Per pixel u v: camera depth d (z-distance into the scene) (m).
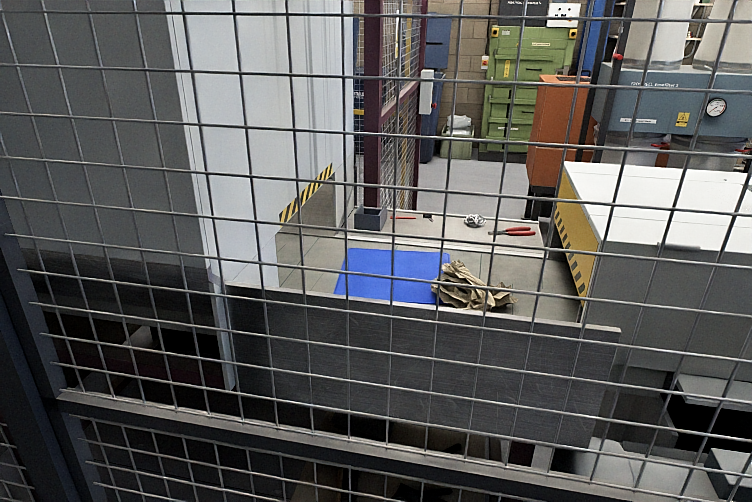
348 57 1.784
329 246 1.782
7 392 0.702
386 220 1.996
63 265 1.036
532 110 5.841
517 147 6.063
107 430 2.225
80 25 0.780
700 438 1.348
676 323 1.116
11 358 0.666
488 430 1.023
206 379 1.317
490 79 5.802
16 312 0.650
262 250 1.194
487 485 0.610
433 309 0.923
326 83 1.559
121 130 0.847
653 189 1.373
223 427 0.668
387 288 1.515
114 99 0.824
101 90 0.822
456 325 0.528
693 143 0.407
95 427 0.746
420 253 1.734
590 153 3.702
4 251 0.610
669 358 1.158
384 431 1.852
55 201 0.569
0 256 0.611
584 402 0.943
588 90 3.399
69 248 0.599
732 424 1.204
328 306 0.969
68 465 0.782
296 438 0.653
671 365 1.165
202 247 0.920
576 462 1.012
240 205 1.053
